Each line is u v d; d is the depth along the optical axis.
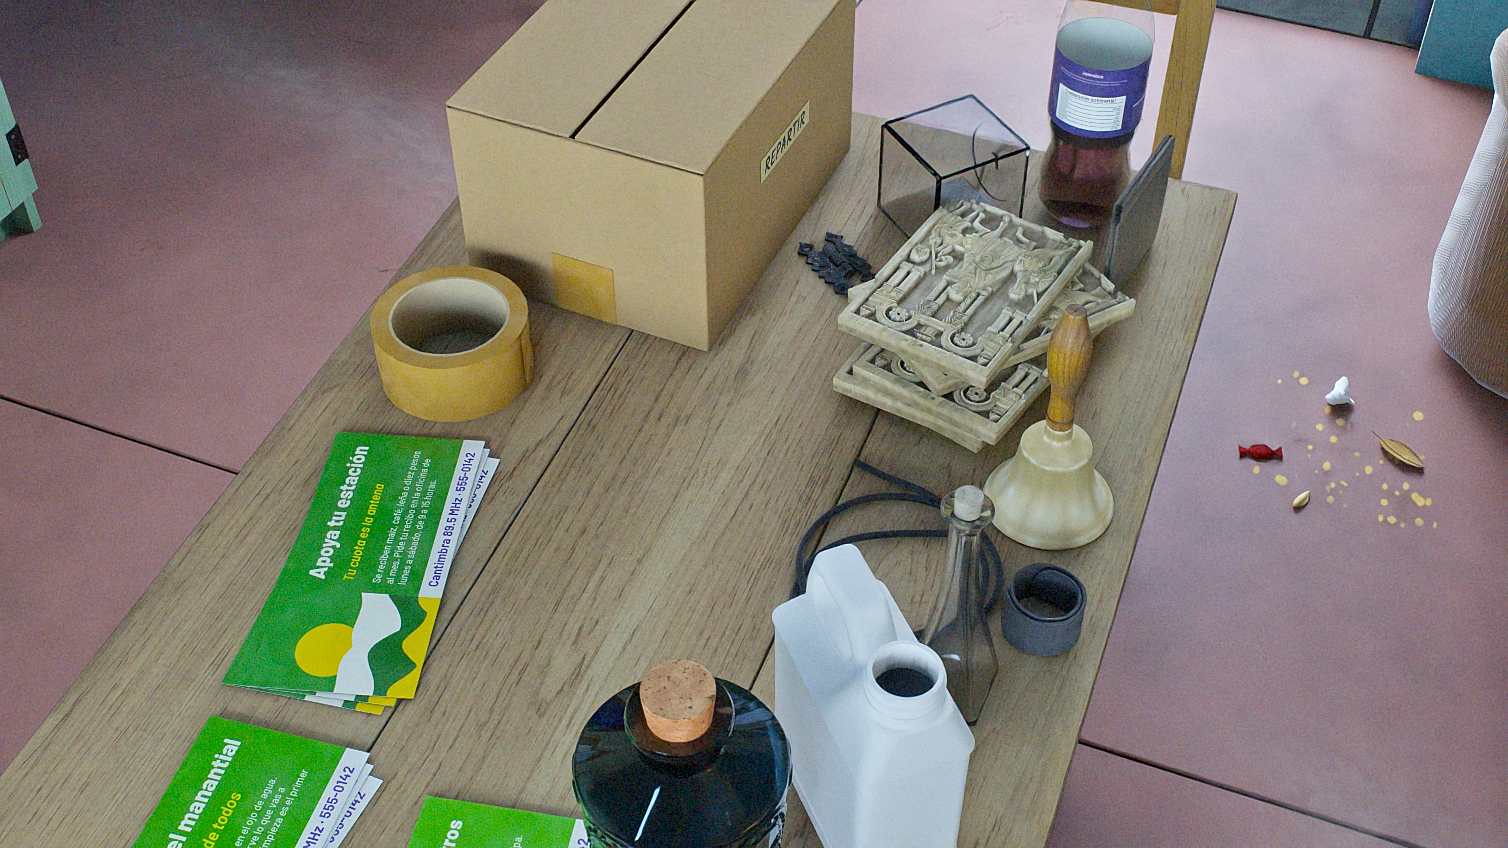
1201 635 2.014
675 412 1.219
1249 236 2.514
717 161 1.170
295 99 2.756
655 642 1.079
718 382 1.239
